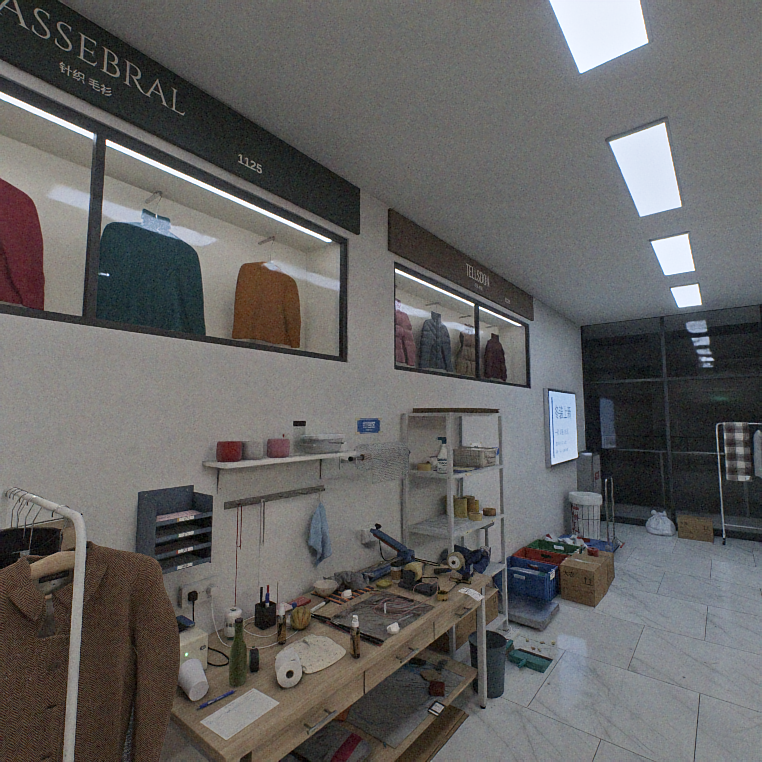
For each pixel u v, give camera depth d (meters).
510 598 3.917
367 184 2.952
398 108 2.224
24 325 1.504
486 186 2.979
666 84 2.065
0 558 1.130
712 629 3.507
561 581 4.111
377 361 3.039
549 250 4.129
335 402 2.687
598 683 2.800
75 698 0.910
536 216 3.427
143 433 1.791
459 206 3.262
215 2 1.654
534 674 2.898
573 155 2.626
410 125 2.354
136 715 1.153
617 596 4.151
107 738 1.052
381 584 2.504
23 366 1.495
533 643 3.294
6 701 0.918
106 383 1.694
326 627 2.003
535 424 5.501
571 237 3.830
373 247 3.076
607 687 2.758
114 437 1.705
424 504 3.405
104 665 1.061
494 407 4.547
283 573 2.306
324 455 2.316
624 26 1.731
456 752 2.226
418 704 2.294
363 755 1.902
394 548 2.789
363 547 2.816
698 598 4.104
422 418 3.451
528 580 4.052
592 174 2.832
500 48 1.862
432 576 2.640
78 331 1.629
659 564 5.046
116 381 1.722
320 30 1.774
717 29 1.771
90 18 1.720
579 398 7.257
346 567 2.682
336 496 2.649
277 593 2.166
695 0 1.648
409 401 3.322
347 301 2.842
